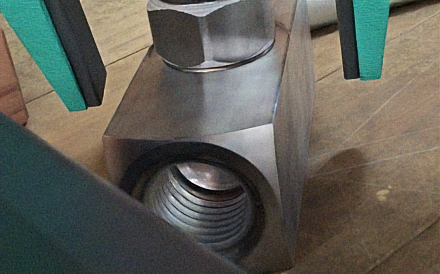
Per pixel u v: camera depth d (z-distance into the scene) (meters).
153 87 0.108
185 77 0.109
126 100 0.106
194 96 0.104
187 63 0.111
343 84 0.144
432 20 0.161
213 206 0.112
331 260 0.105
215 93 0.104
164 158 0.097
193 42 0.109
